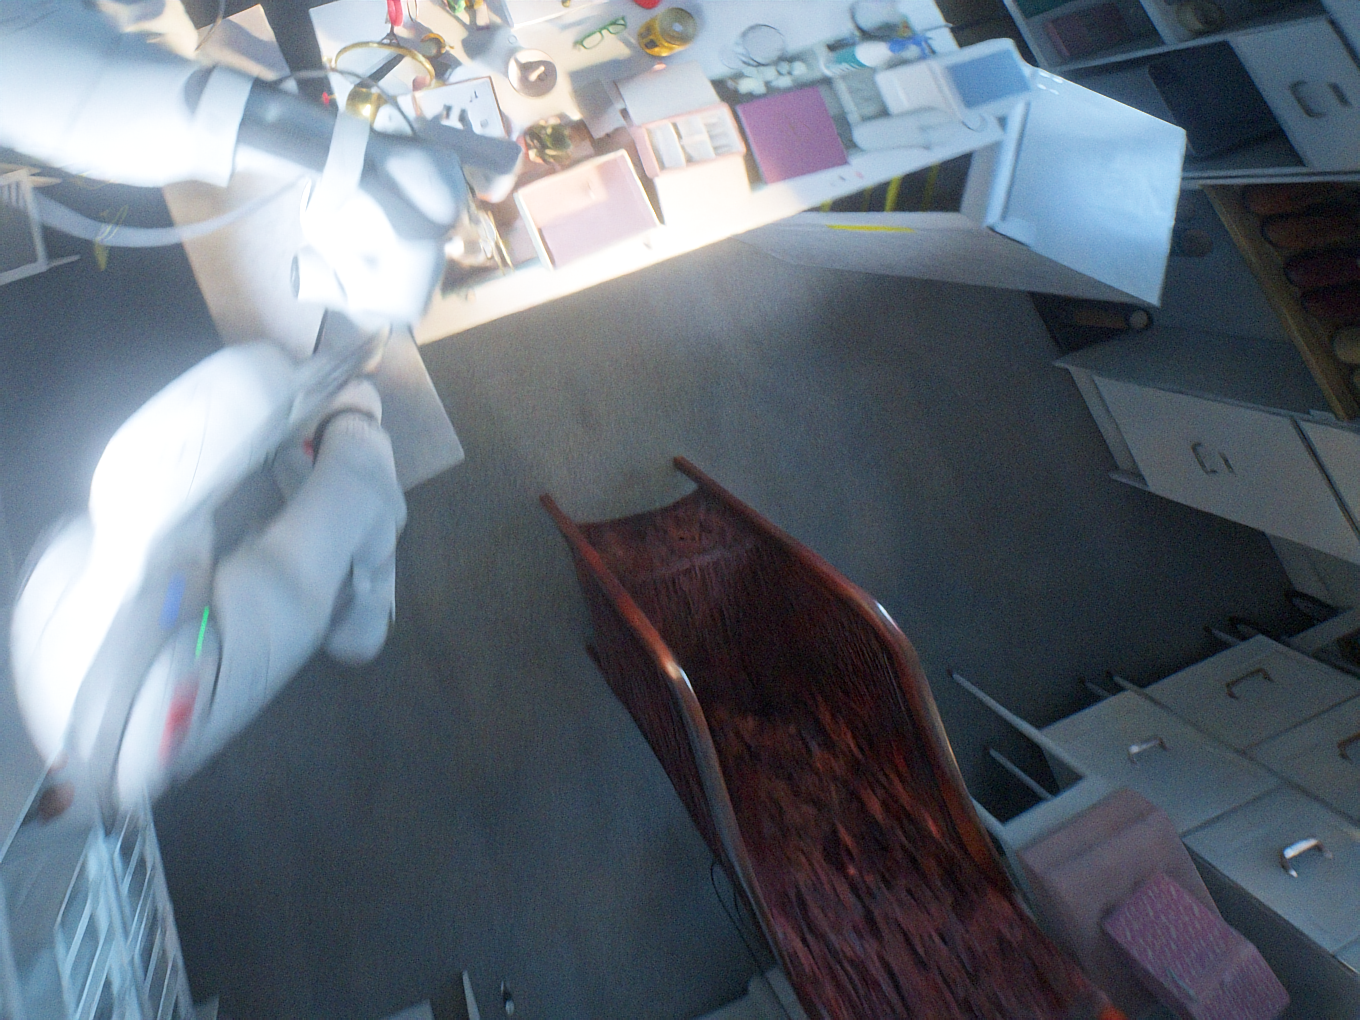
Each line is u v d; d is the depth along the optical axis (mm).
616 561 1395
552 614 1655
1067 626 1698
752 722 1281
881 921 960
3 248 1571
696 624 1321
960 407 1806
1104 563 1734
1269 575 1745
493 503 1705
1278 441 1403
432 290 432
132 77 287
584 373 1784
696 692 1303
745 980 1509
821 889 1010
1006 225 1032
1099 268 1033
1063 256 1035
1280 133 1472
